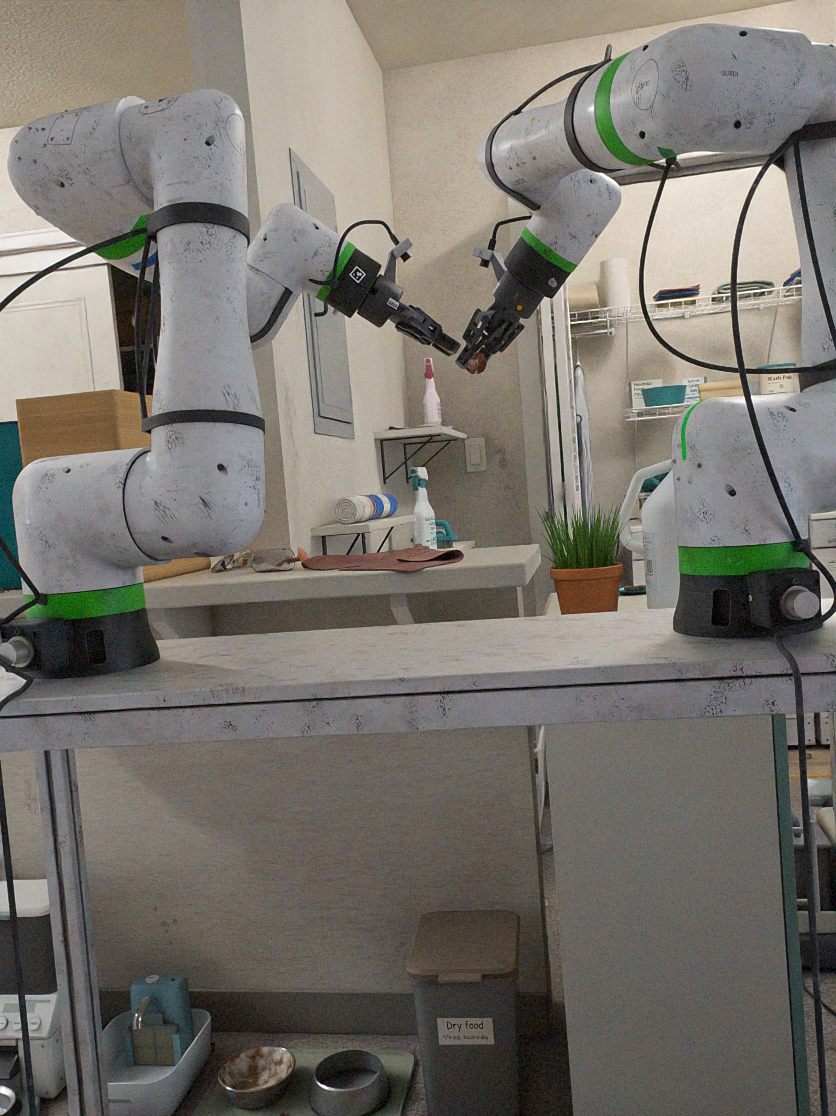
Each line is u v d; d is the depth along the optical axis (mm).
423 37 3067
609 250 4213
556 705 931
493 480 3339
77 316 3582
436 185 3284
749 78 1036
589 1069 1528
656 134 1084
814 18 3043
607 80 1132
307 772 1895
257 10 1999
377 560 1737
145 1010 1797
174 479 1048
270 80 2052
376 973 1907
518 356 3271
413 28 3004
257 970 1950
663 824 1474
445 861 1862
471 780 1839
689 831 1468
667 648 989
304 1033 1932
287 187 2120
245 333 1099
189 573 1859
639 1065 1514
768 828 1448
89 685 1044
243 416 1065
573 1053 1530
